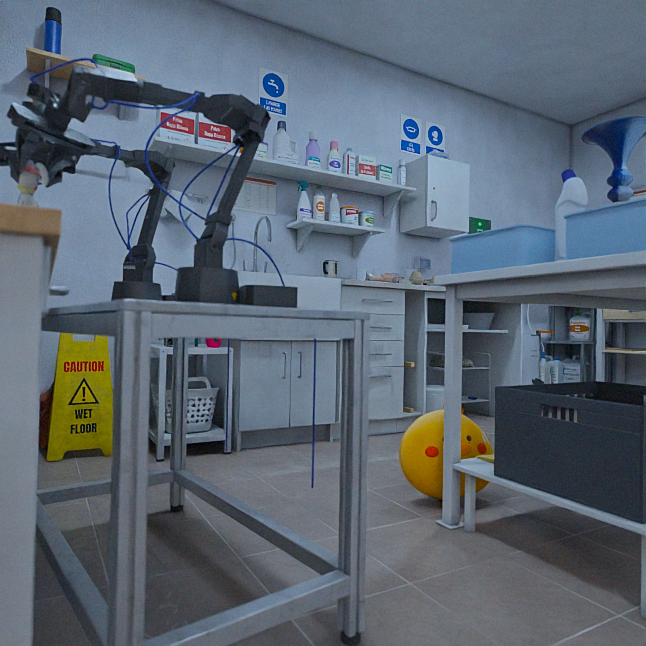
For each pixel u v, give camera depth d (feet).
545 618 3.575
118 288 4.391
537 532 5.122
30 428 1.891
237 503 4.491
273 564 4.316
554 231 4.771
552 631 3.421
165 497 5.958
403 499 6.050
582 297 6.357
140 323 2.376
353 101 11.609
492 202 13.844
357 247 11.420
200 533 4.936
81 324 2.973
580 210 4.469
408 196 11.992
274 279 8.392
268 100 10.549
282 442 8.808
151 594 3.794
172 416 5.542
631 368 13.800
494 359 12.231
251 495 6.088
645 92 13.339
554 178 15.161
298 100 10.907
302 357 8.753
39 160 3.621
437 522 5.304
